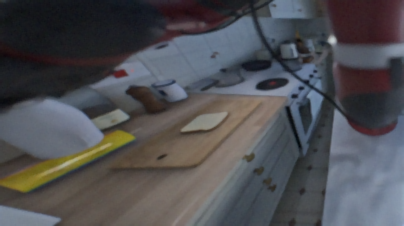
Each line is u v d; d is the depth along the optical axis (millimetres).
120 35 160
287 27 1816
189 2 246
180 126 479
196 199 302
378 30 113
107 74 264
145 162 360
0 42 134
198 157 375
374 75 140
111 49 168
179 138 432
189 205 291
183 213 280
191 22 237
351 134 453
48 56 153
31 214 234
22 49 140
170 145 408
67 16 134
